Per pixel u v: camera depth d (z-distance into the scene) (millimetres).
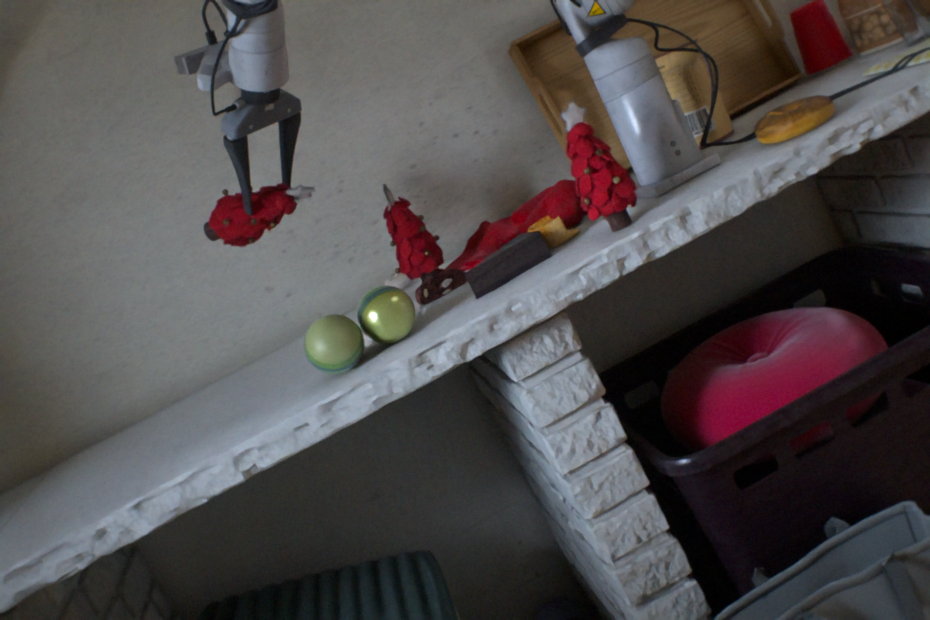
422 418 1753
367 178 1687
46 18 1558
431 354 1177
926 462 1320
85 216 1603
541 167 1745
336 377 1232
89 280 1616
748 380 1347
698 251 1821
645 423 1710
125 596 1507
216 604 1573
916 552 1206
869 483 1309
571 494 1267
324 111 1660
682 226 1217
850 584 1195
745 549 1295
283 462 1712
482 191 1729
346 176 1679
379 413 1736
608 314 1800
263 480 1709
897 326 1652
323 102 1658
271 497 1715
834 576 1286
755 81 1727
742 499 1274
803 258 1864
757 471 1440
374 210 1695
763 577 1264
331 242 1687
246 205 1315
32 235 1591
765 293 1724
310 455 1720
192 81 1612
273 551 1727
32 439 1627
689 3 1738
